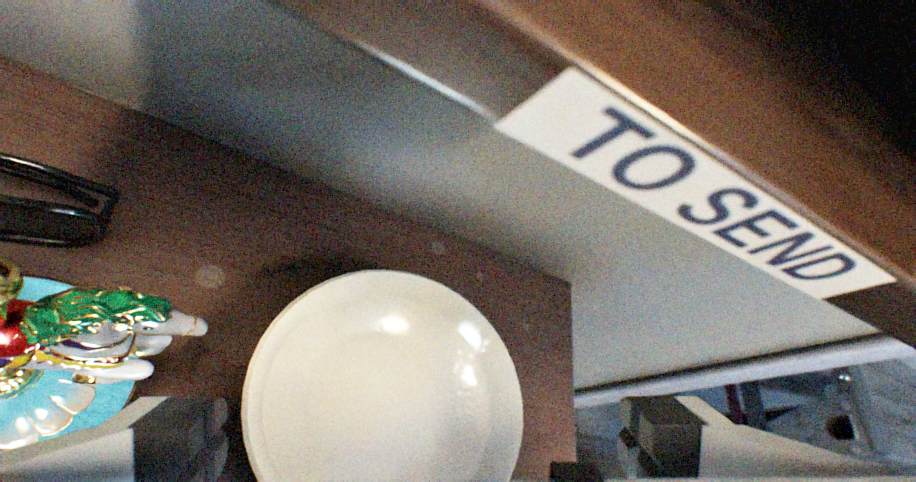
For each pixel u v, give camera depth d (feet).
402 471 0.825
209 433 0.324
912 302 0.256
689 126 0.168
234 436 0.728
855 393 2.220
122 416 0.300
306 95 0.868
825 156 0.247
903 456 2.339
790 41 0.325
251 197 0.905
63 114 0.788
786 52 0.303
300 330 0.795
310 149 0.993
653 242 1.198
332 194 1.005
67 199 0.740
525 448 0.999
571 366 1.169
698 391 5.385
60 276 0.695
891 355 1.628
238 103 0.897
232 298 0.810
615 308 1.544
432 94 0.845
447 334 0.955
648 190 0.191
